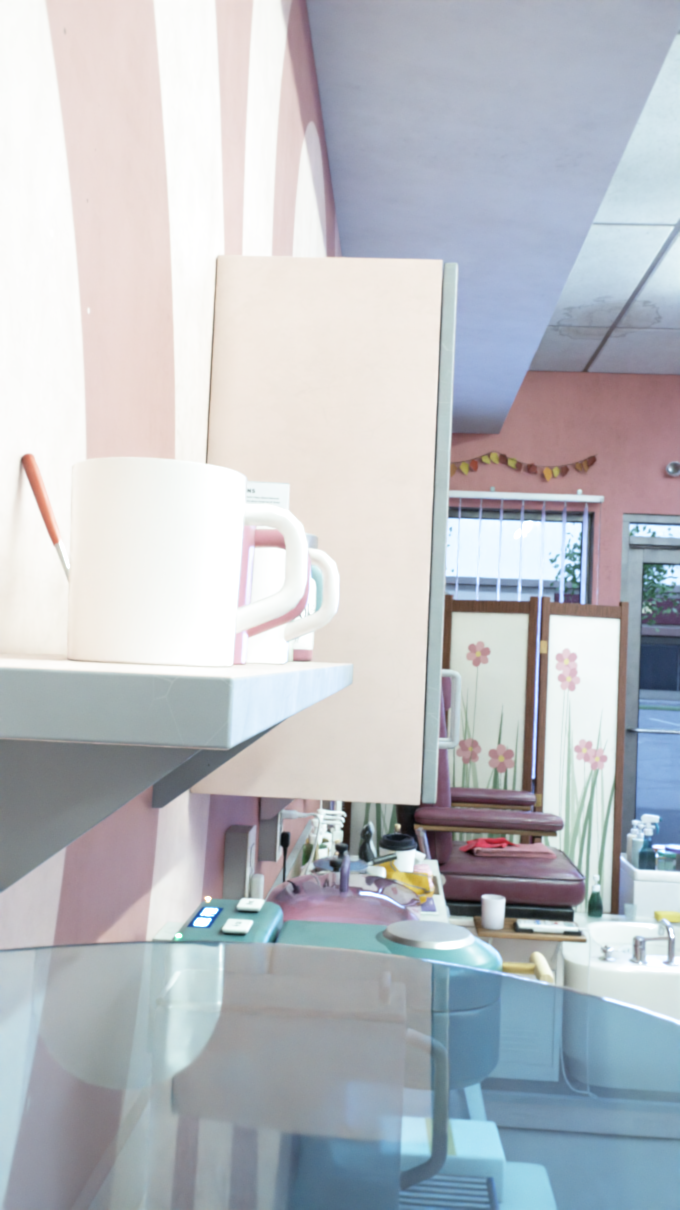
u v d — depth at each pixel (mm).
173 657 454
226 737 314
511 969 932
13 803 415
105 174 809
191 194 1119
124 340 882
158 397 1010
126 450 903
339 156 2752
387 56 2285
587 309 4920
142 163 916
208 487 461
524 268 3473
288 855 2491
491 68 2314
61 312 721
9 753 416
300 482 1251
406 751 1229
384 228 3200
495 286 3651
